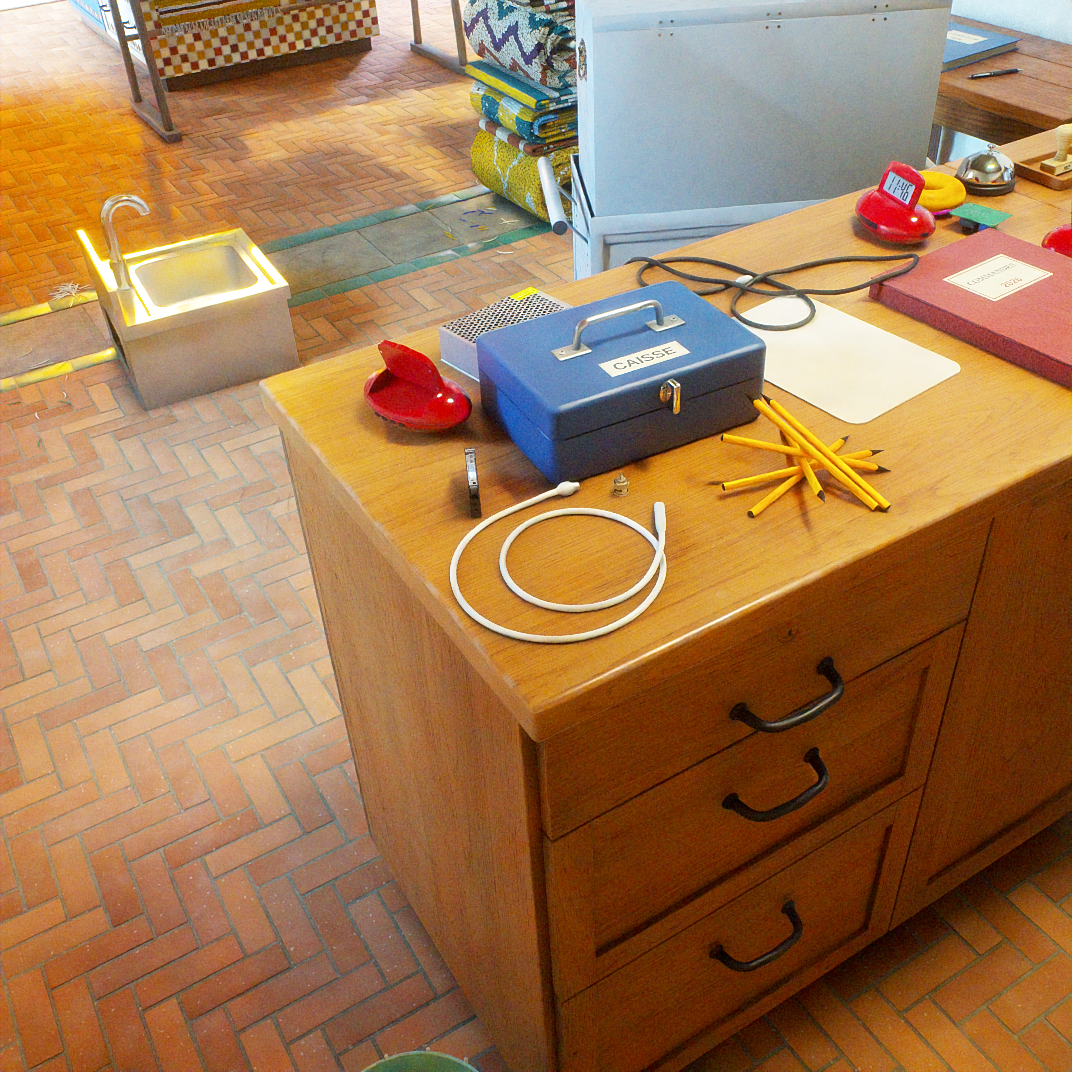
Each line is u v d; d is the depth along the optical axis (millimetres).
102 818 1973
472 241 3809
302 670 2237
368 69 5416
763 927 1401
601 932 1190
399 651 1216
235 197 4211
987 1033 1603
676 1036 1434
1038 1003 1634
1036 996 1642
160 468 2821
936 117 2626
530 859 1069
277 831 1934
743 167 2017
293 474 1355
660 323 1171
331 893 1833
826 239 1533
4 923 1819
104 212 2916
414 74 5317
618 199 2034
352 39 5561
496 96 3776
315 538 1376
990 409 1188
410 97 5054
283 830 1935
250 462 2823
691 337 1154
